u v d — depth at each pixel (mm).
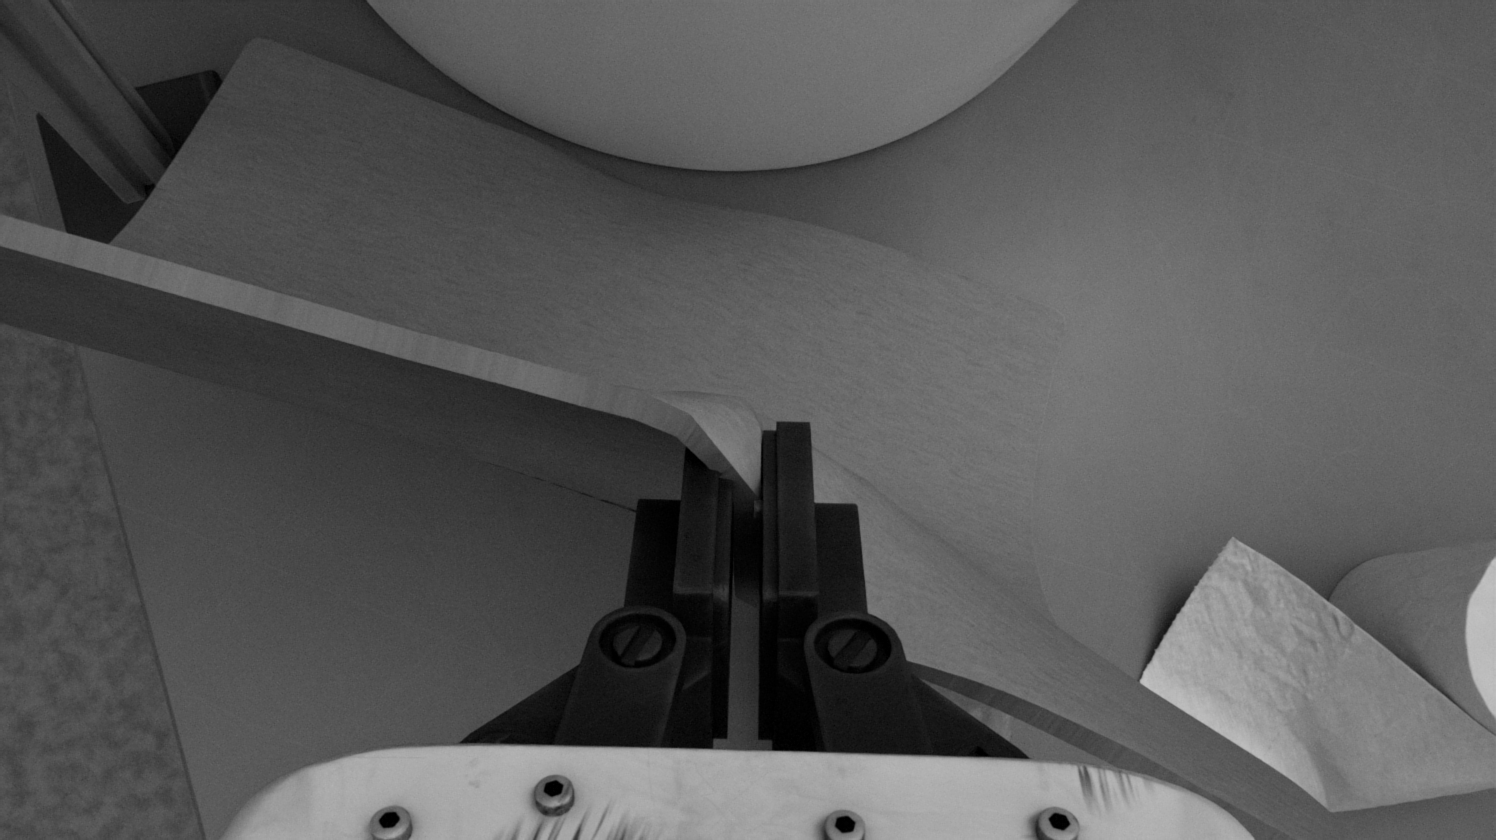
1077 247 464
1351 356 470
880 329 434
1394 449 465
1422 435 467
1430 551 423
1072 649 234
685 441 174
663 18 329
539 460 282
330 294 371
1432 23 501
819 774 118
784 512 169
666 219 429
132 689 1102
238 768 396
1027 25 381
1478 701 375
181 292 167
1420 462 465
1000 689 200
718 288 414
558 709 151
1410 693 393
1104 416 453
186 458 412
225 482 412
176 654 400
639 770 119
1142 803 116
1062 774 118
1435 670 389
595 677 148
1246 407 461
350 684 405
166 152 414
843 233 454
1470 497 465
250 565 408
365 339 170
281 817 115
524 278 393
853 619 156
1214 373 462
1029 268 460
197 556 407
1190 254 469
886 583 208
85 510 1126
